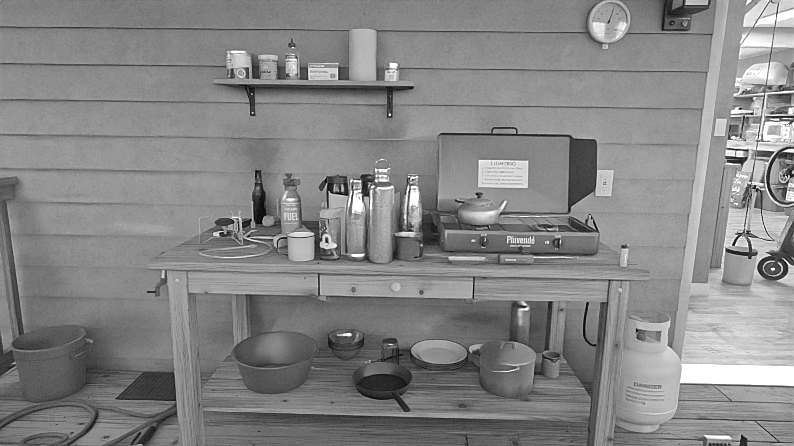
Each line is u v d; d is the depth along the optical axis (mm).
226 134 2236
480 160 2054
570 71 2160
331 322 2396
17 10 2164
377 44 2155
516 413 1778
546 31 2117
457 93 2180
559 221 2025
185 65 2185
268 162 2258
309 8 2133
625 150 2214
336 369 2083
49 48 2191
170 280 1633
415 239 1617
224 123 2232
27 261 2375
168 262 1583
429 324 2385
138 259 2360
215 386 1930
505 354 1900
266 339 2104
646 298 2333
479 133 2028
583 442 1948
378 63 2161
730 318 3237
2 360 2259
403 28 2131
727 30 3313
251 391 1898
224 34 2167
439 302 2359
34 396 2152
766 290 3808
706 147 2200
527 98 2174
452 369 2041
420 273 1568
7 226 2276
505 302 2351
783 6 5234
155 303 2410
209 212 2316
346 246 1607
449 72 2173
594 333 2369
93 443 1899
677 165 2214
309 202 2285
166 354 2447
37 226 2342
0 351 2249
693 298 3606
